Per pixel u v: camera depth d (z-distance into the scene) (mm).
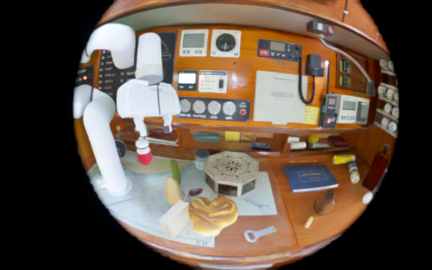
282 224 366
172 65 587
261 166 674
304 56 602
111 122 755
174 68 593
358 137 775
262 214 412
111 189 355
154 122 612
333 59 606
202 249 270
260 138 953
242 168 547
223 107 614
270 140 932
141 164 582
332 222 329
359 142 758
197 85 606
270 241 306
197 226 321
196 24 583
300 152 751
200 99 612
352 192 444
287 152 799
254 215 408
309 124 647
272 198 482
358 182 494
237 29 578
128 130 869
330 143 898
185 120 625
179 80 591
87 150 495
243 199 472
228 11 418
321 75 576
